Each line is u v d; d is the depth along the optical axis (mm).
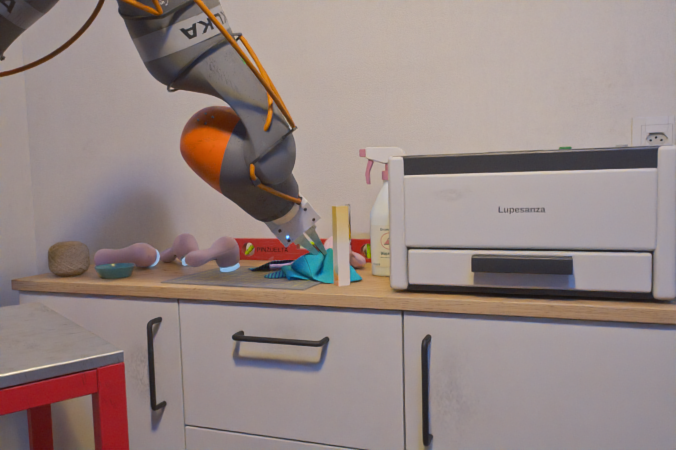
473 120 1262
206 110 894
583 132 1190
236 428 1048
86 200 1641
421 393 924
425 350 880
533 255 855
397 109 1317
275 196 937
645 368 811
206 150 863
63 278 1193
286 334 998
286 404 1009
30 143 1693
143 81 1543
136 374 1114
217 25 738
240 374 1036
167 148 1535
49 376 717
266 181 876
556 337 848
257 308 1013
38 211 1704
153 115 1541
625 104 1160
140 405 1117
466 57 1256
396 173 922
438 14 1269
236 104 825
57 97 1645
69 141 1644
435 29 1274
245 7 1424
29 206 1698
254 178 861
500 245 877
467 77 1259
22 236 1677
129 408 1127
